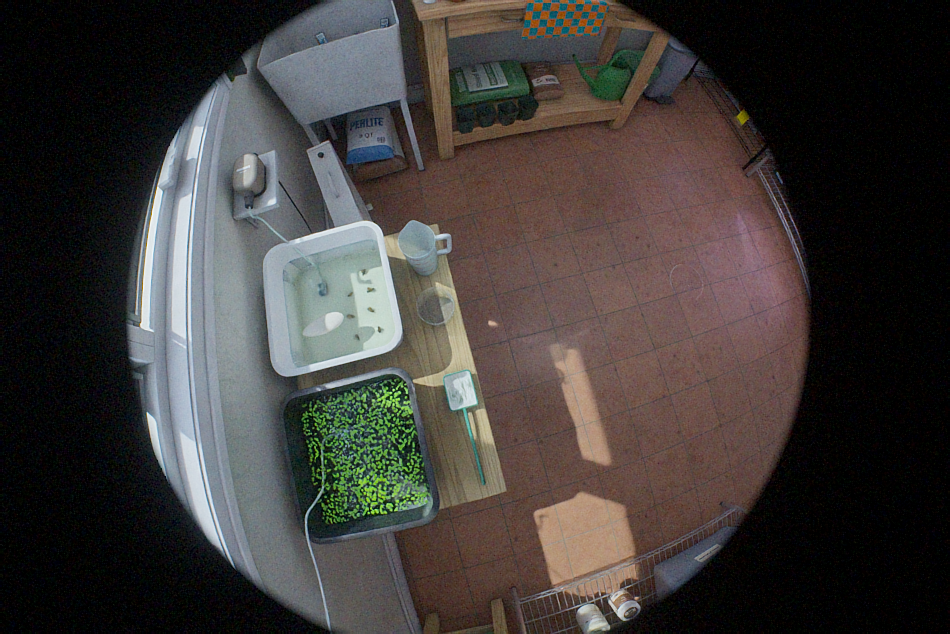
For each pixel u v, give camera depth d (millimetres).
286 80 997
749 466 1373
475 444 849
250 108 943
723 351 1520
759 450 1391
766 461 1373
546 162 1784
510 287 1603
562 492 1373
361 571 948
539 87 1597
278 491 690
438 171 1768
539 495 1371
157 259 542
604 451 1414
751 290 1601
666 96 1865
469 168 1773
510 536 1328
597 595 1251
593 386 1485
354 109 1238
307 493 707
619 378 1493
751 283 1611
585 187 1744
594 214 1703
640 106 1908
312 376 892
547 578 1279
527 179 1755
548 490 1376
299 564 659
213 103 693
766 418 1430
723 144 1852
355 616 786
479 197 1727
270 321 767
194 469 477
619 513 1345
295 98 1089
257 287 836
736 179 1782
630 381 1490
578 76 1710
